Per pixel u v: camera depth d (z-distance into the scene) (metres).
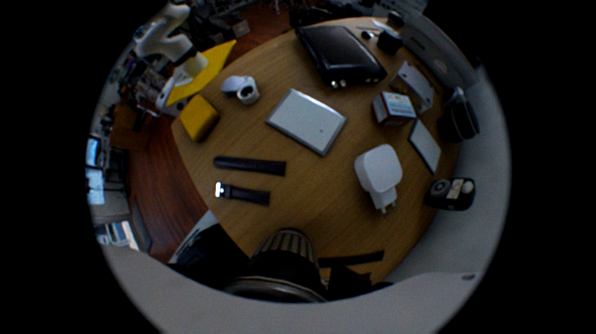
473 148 0.118
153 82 0.634
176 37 0.145
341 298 0.051
